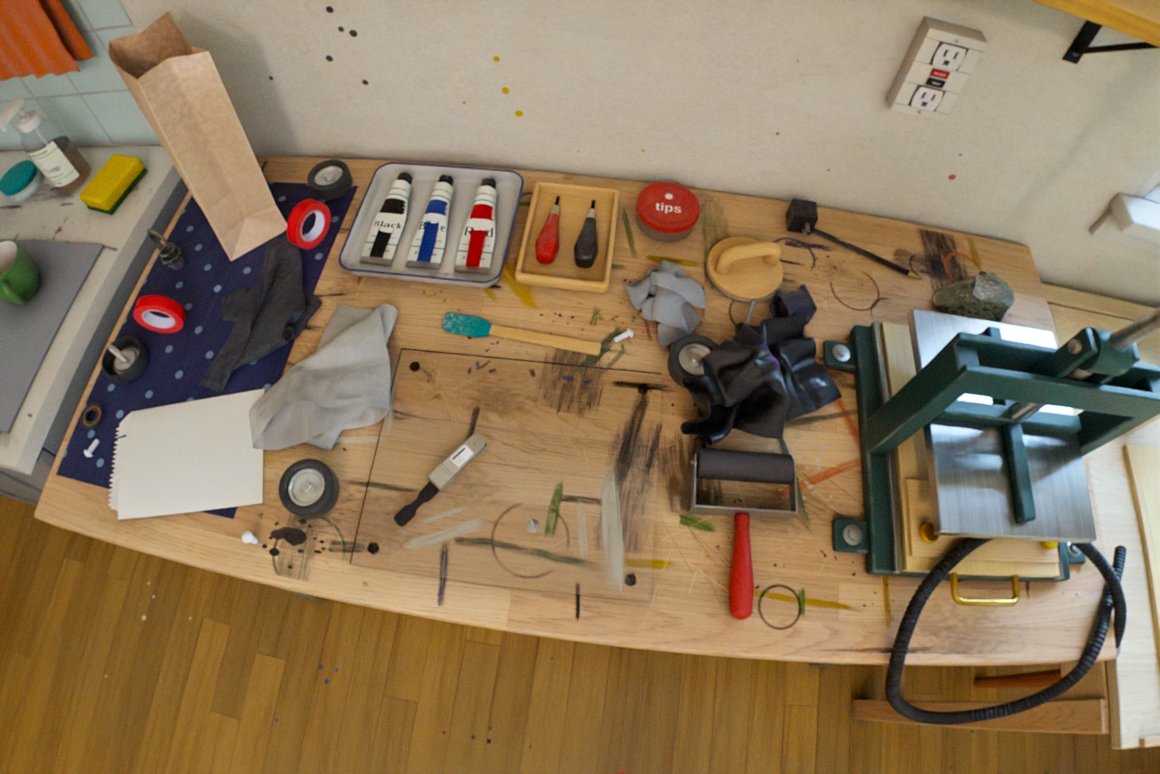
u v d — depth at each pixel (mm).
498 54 686
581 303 734
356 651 1314
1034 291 759
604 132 776
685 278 714
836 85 653
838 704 1258
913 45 576
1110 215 705
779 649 550
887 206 807
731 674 1298
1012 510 511
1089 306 824
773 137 739
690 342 661
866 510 606
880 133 700
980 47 540
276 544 592
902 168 741
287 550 590
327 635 1326
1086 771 1131
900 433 570
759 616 566
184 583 1365
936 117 632
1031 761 1159
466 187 820
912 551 554
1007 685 1136
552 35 654
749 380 615
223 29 670
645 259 766
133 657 1269
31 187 806
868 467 619
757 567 589
